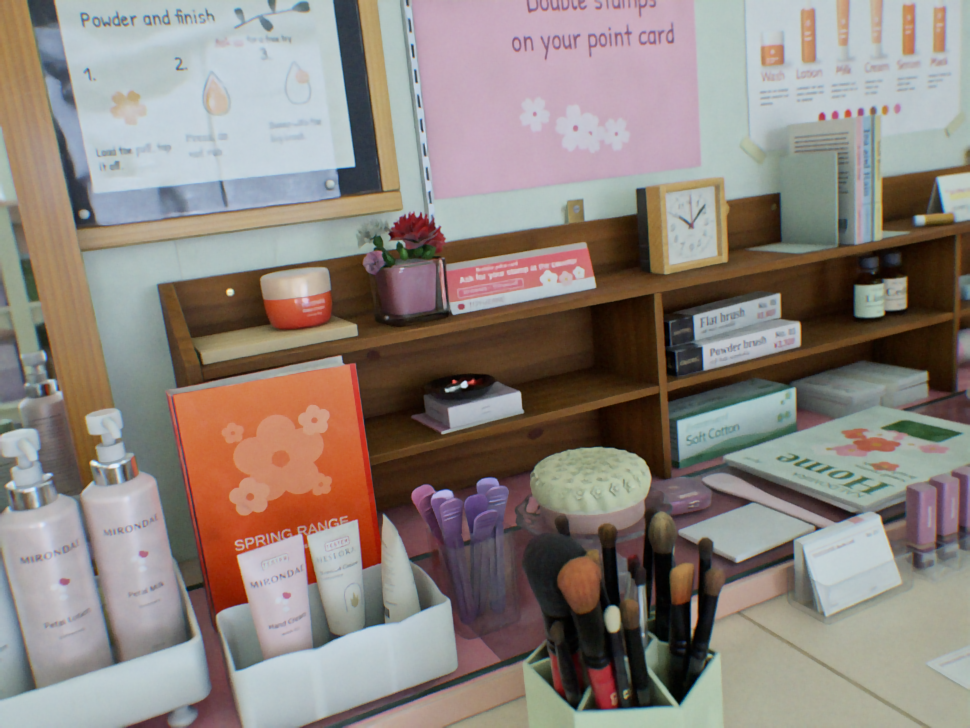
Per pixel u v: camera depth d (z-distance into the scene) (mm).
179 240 836
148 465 859
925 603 711
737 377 1147
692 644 503
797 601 735
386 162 895
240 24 808
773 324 1027
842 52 1156
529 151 980
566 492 678
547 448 1036
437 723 615
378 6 881
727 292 1116
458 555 668
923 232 1074
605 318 1004
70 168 766
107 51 764
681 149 1071
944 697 595
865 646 662
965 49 1258
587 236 1011
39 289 741
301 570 596
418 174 930
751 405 1023
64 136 760
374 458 804
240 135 824
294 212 863
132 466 600
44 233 737
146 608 605
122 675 561
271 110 833
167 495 872
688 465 991
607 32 999
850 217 1029
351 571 642
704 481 918
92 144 771
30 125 722
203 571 709
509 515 910
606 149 1023
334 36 847
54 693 544
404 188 926
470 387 893
